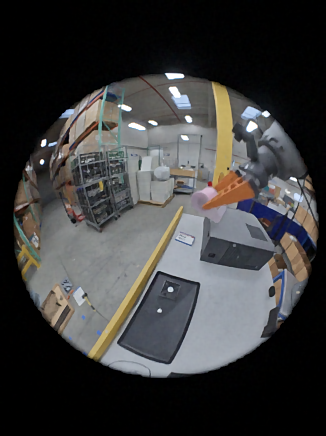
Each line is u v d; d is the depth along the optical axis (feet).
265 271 0.991
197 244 1.722
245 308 0.629
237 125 0.187
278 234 4.143
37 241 3.490
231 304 0.757
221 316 0.658
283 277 0.690
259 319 0.364
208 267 1.307
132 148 23.933
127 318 0.686
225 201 0.428
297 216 1.216
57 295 1.683
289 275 0.573
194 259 1.450
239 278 1.054
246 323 0.429
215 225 1.281
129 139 20.776
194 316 0.733
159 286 1.080
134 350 0.319
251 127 4.093
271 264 2.653
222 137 4.362
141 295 0.970
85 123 3.881
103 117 4.256
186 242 1.730
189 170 10.806
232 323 0.522
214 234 1.119
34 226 3.668
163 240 1.518
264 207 4.075
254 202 4.293
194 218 2.483
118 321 0.545
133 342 0.420
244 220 1.432
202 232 2.010
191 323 0.660
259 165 0.232
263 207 4.120
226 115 2.717
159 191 9.137
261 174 0.223
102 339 0.280
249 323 0.404
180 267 1.338
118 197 7.697
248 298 0.736
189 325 0.592
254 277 0.983
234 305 0.731
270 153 0.165
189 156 28.244
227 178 0.546
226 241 1.044
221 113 2.773
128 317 0.700
